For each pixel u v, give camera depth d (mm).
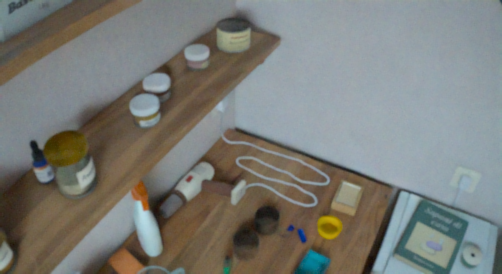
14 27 403
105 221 969
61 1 459
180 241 1084
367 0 995
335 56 1140
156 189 1148
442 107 1060
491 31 865
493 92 952
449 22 915
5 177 640
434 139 1130
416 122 1130
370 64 1100
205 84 907
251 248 1074
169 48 975
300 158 1345
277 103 1346
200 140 1295
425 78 1039
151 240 992
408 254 1041
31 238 576
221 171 1290
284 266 1034
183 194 1144
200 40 1067
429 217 1138
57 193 651
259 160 1324
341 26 1076
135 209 974
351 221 1150
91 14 448
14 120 625
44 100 676
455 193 1196
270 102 1358
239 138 1412
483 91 967
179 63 974
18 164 662
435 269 1000
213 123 1338
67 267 878
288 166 1315
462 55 946
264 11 1165
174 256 1047
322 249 1076
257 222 1086
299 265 1001
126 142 754
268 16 1168
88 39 724
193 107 841
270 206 1124
